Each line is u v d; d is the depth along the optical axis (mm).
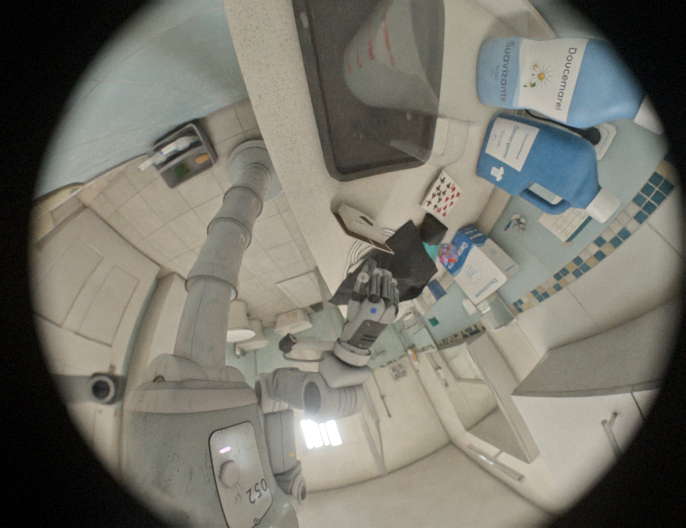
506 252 418
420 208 337
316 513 506
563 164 121
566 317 238
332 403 116
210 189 754
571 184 122
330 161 185
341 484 918
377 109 162
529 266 345
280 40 75
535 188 269
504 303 458
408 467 995
